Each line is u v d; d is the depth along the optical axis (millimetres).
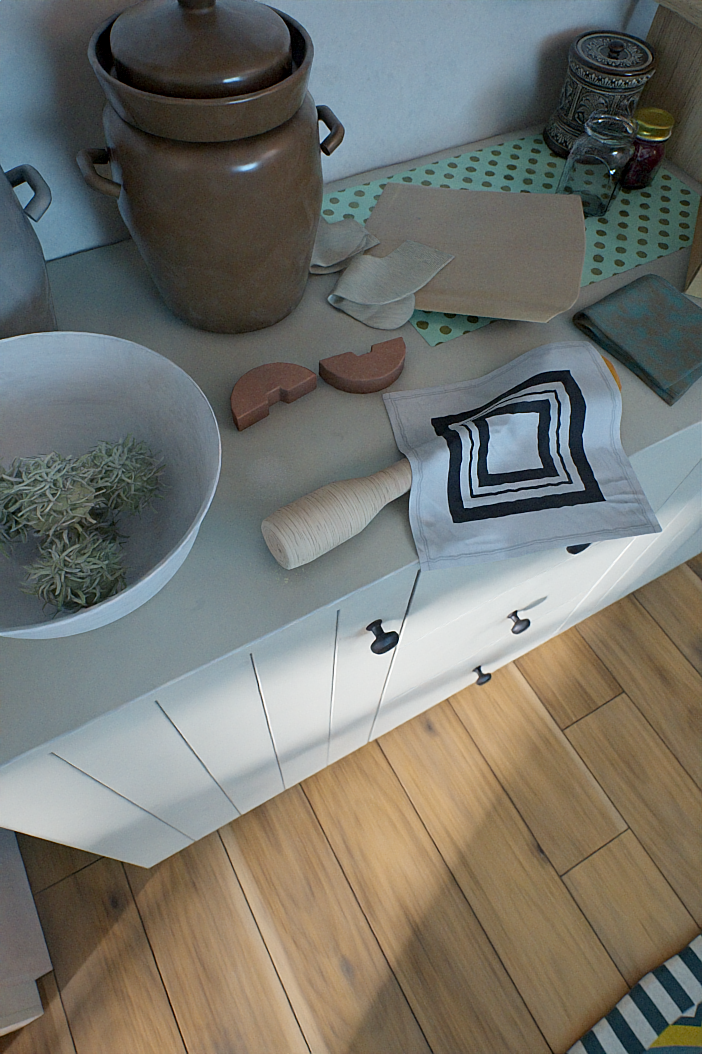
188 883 1221
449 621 867
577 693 1443
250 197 578
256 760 934
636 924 1222
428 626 833
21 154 678
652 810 1326
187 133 532
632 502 634
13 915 1089
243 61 519
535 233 777
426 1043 1117
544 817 1310
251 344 720
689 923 1227
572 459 658
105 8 618
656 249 840
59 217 746
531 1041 1125
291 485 627
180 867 1234
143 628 547
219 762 840
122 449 564
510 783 1340
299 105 568
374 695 989
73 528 548
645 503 635
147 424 588
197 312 696
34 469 505
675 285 807
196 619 553
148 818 882
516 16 836
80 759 588
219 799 1014
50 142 682
